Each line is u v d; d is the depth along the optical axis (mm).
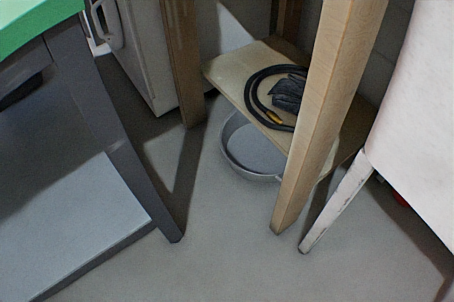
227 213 891
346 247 839
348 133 762
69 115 793
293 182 569
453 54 183
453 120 222
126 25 739
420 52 214
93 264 586
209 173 966
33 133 751
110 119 357
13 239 553
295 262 813
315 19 968
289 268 802
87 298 704
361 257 820
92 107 321
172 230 745
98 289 725
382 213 904
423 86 234
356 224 881
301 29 1062
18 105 828
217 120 1093
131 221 618
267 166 985
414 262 805
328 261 815
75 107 812
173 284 760
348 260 816
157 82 944
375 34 317
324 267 804
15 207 605
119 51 1086
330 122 438
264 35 1113
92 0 907
